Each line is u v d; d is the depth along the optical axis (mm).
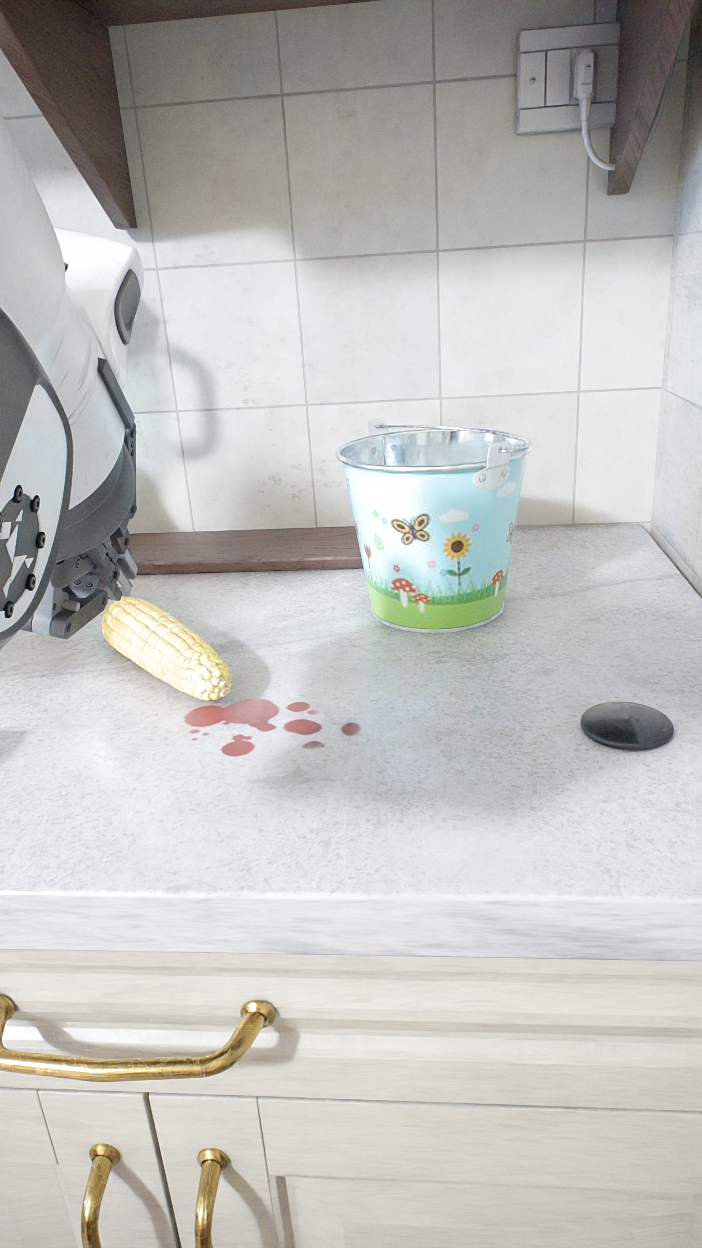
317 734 558
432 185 843
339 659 665
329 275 884
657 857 424
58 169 866
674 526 863
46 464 238
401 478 640
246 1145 535
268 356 922
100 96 785
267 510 990
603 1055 483
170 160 854
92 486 334
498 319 887
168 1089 521
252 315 906
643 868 417
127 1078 453
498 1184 531
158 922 428
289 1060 502
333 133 833
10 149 223
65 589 455
